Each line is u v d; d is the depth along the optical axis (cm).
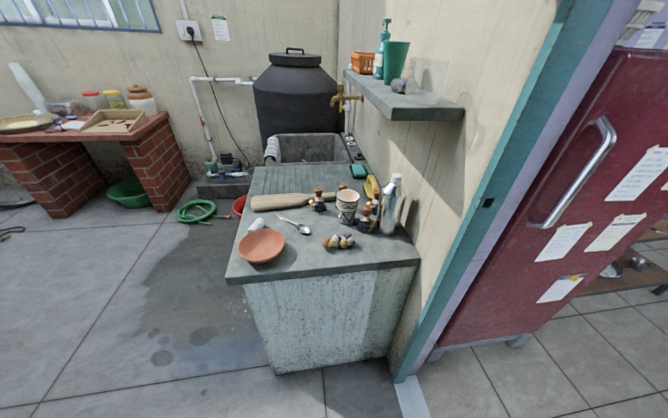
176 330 127.3
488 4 44.1
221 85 203.1
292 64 157.3
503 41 41.4
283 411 102.3
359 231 85.1
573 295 98.1
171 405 102.2
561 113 41.6
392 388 110.8
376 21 103.9
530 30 36.5
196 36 178.5
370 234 84.1
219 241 181.3
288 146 163.9
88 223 190.6
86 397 103.1
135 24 406.7
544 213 62.8
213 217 203.6
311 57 158.7
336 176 116.8
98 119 174.1
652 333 138.2
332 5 183.7
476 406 106.8
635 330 139.2
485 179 46.2
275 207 91.7
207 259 166.8
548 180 55.9
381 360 120.1
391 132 95.3
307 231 83.4
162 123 202.6
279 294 75.5
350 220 86.0
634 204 67.0
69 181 197.7
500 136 42.1
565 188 58.3
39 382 106.6
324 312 86.4
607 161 55.1
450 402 107.6
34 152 173.3
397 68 65.6
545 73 34.6
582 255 79.5
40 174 176.3
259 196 94.3
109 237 179.4
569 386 114.8
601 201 63.7
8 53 170.1
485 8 44.8
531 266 78.2
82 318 130.1
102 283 147.9
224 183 220.1
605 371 120.8
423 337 84.7
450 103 53.7
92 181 219.3
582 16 30.9
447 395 109.6
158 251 170.6
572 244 74.2
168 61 187.6
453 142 57.0
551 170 54.5
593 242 75.5
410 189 81.8
